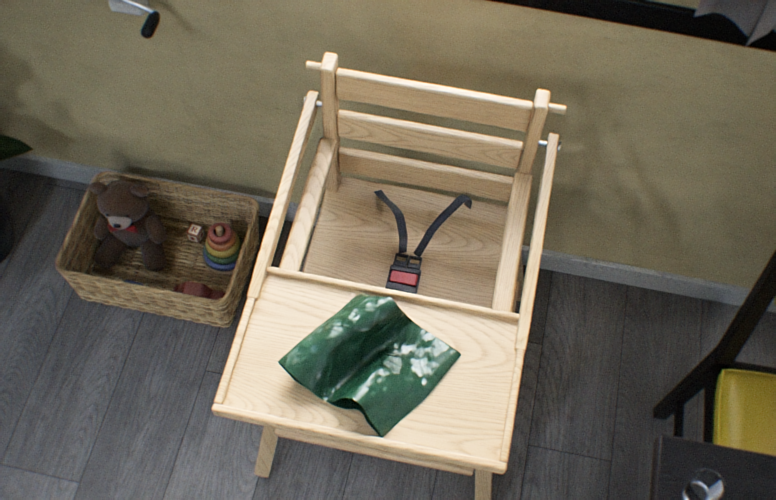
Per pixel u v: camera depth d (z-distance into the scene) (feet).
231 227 7.548
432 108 4.870
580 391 7.015
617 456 6.756
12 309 7.223
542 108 4.643
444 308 4.621
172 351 7.084
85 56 6.418
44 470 6.567
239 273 6.968
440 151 5.180
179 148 7.194
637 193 6.509
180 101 6.660
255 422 4.298
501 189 5.375
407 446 4.213
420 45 5.667
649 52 5.322
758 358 7.198
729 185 6.217
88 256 7.301
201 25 5.904
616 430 6.860
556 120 6.014
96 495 6.488
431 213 5.638
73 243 7.029
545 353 7.171
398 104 4.898
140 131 7.097
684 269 7.229
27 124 7.330
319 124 6.569
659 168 6.219
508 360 4.485
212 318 7.034
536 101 4.661
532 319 7.320
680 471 4.189
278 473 6.618
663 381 7.076
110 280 6.765
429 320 4.584
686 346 7.236
